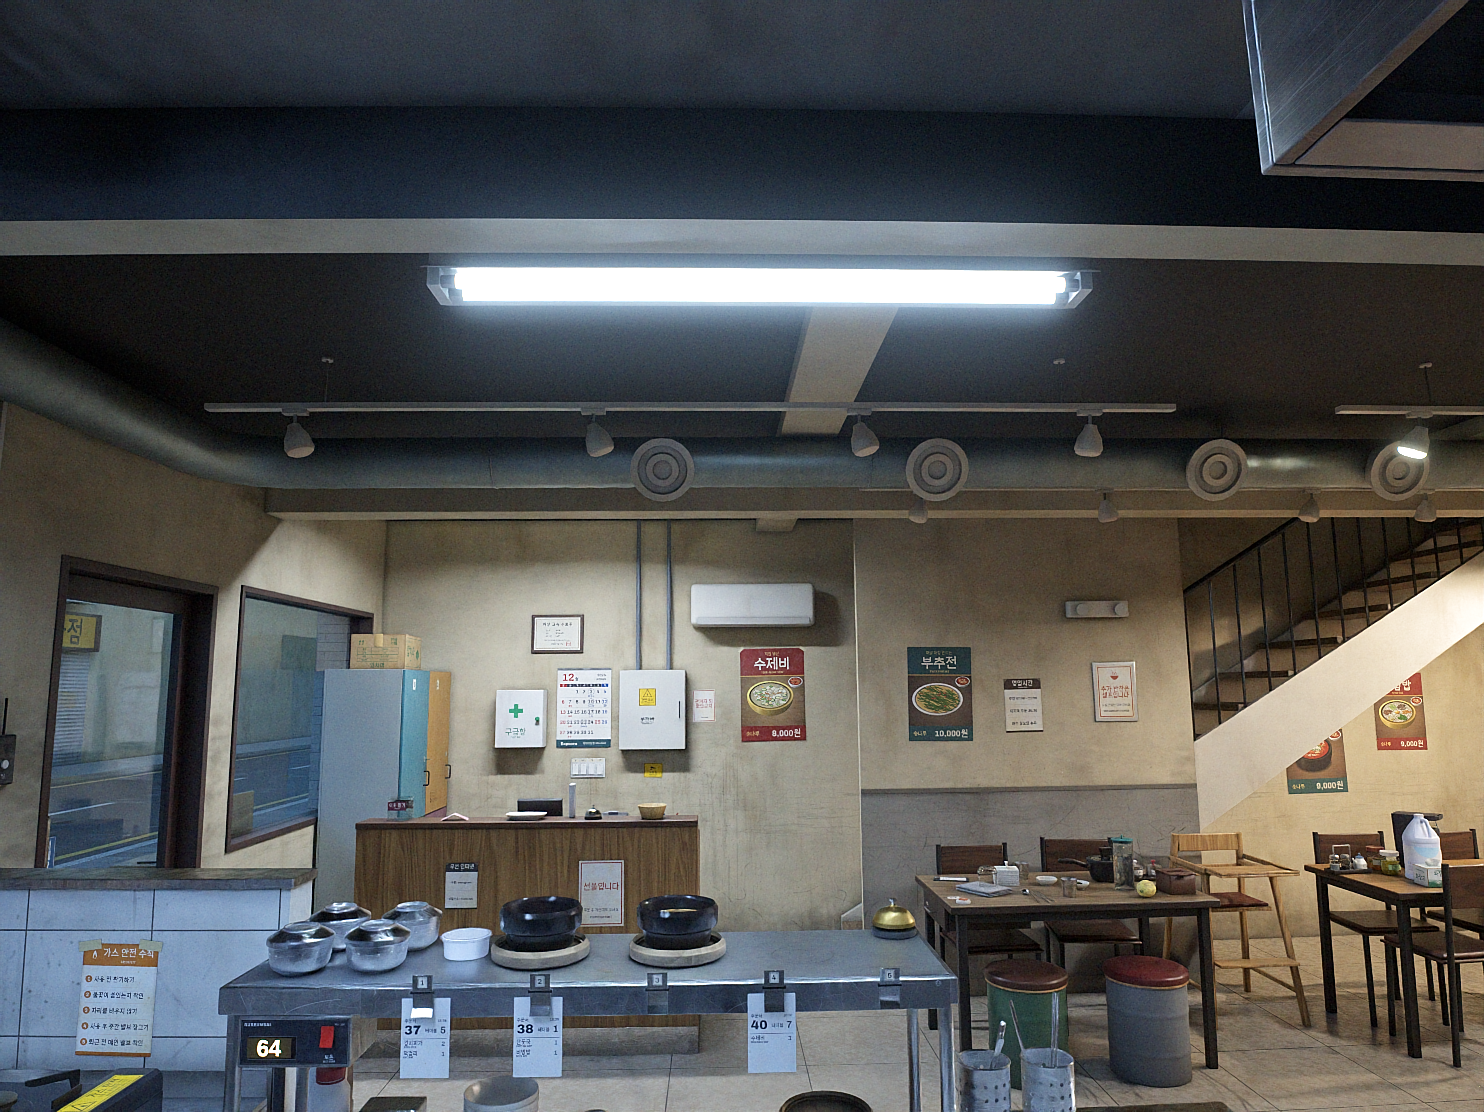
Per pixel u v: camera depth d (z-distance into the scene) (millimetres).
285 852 4652
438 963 1578
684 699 5932
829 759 6031
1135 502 4611
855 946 1669
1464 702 6224
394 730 5071
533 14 1309
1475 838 4865
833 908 5897
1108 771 5148
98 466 3236
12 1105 1480
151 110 1499
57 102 1478
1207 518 6349
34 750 2912
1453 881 3962
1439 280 2565
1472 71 574
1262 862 4744
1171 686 5229
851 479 3833
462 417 3824
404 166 1499
